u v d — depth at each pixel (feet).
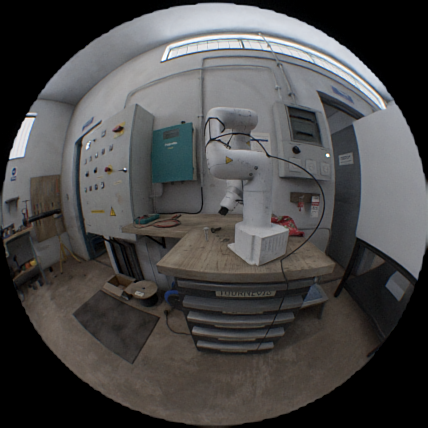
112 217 2.553
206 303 1.134
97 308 2.277
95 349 0.867
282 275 0.840
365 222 1.816
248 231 1.040
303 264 0.870
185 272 0.949
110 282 3.334
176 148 2.503
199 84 2.340
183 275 0.959
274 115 2.239
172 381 0.877
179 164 2.565
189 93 2.446
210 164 0.984
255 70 1.981
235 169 0.956
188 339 2.138
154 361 1.318
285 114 1.983
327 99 1.932
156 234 1.900
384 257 0.972
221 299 1.187
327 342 1.160
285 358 1.281
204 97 2.440
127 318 2.387
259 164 0.945
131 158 2.247
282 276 0.842
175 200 3.123
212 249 1.281
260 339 1.329
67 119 2.838
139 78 2.370
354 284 1.962
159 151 2.565
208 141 0.966
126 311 2.633
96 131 2.154
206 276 0.928
